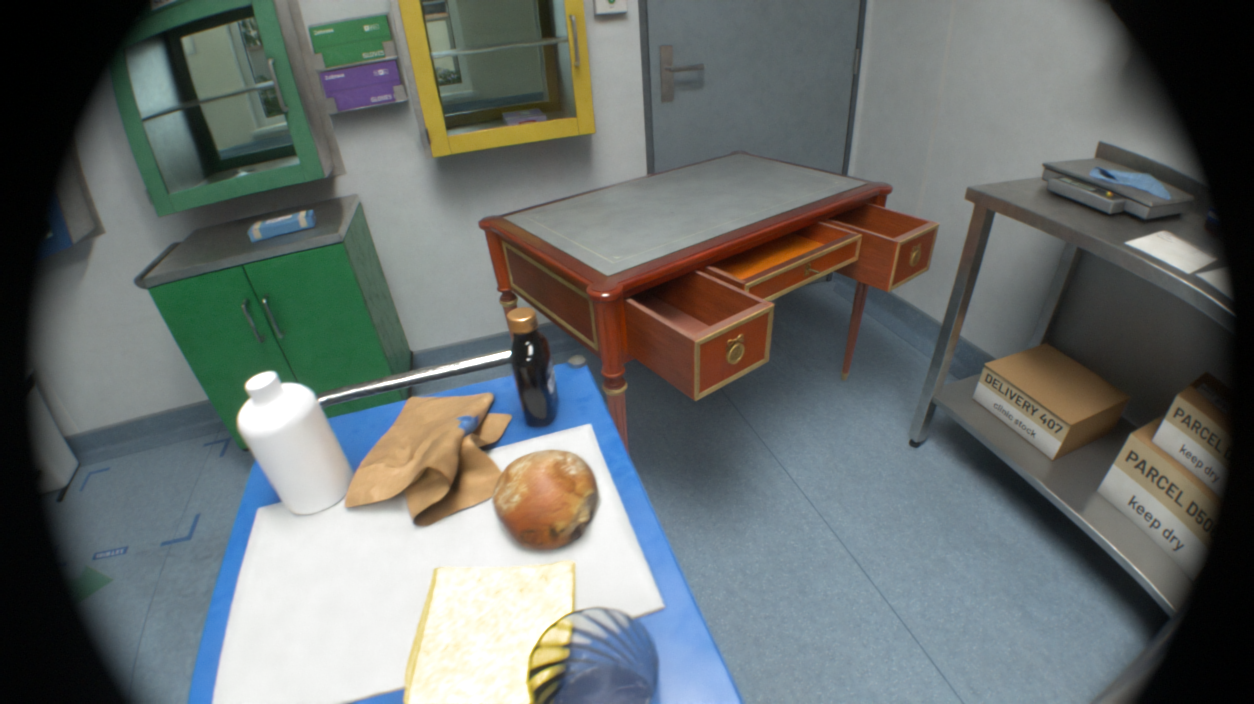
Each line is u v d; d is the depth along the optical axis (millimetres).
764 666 1172
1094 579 1237
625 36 1811
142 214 1593
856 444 1739
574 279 1191
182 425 2031
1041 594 1230
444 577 450
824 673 1144
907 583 1308
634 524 499
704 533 1492
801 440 1774
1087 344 1521
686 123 2053
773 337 2313
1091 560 1285
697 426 1866
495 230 1494
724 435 1819
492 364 759
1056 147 1461
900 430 1777
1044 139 1492
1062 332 1600
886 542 1418
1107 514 1148
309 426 494
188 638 1264
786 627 1245
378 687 380
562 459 495
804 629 1237
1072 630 1137
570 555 473
